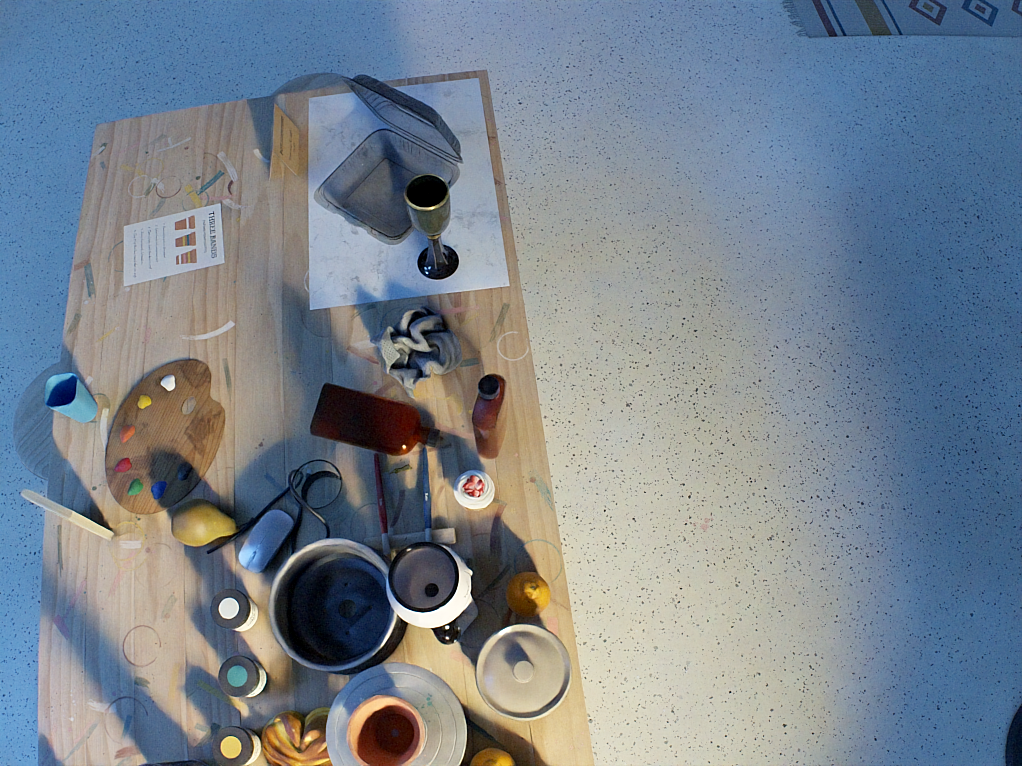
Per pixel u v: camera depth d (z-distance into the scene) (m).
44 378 1.767
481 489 1.308
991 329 2.328
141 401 1.408
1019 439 2.175
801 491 2.122
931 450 2.166
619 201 2.520
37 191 2.569
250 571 1.278
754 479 2.138
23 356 2.302
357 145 1.657
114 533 1.314
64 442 1.384
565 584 1.282
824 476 2.139
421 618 1.044
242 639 1.243
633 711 1.891
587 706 1.898
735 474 2.144
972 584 2.003
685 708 1.892
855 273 2.410
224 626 1.187
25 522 2.084
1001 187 2.561
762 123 2.661
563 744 1.178
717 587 2.017
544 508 1.335
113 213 1.596
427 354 1.450
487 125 1.680
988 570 2.017
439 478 1.358
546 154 2.600
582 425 2.206
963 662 1.917
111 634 1.242
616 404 2.232
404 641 1.245
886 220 2.495
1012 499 2.100
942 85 2.759
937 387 2.247
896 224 2.489
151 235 1.569
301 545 1.309
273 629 1.155
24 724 1.853
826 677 1.915
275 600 1.176
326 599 1.252
